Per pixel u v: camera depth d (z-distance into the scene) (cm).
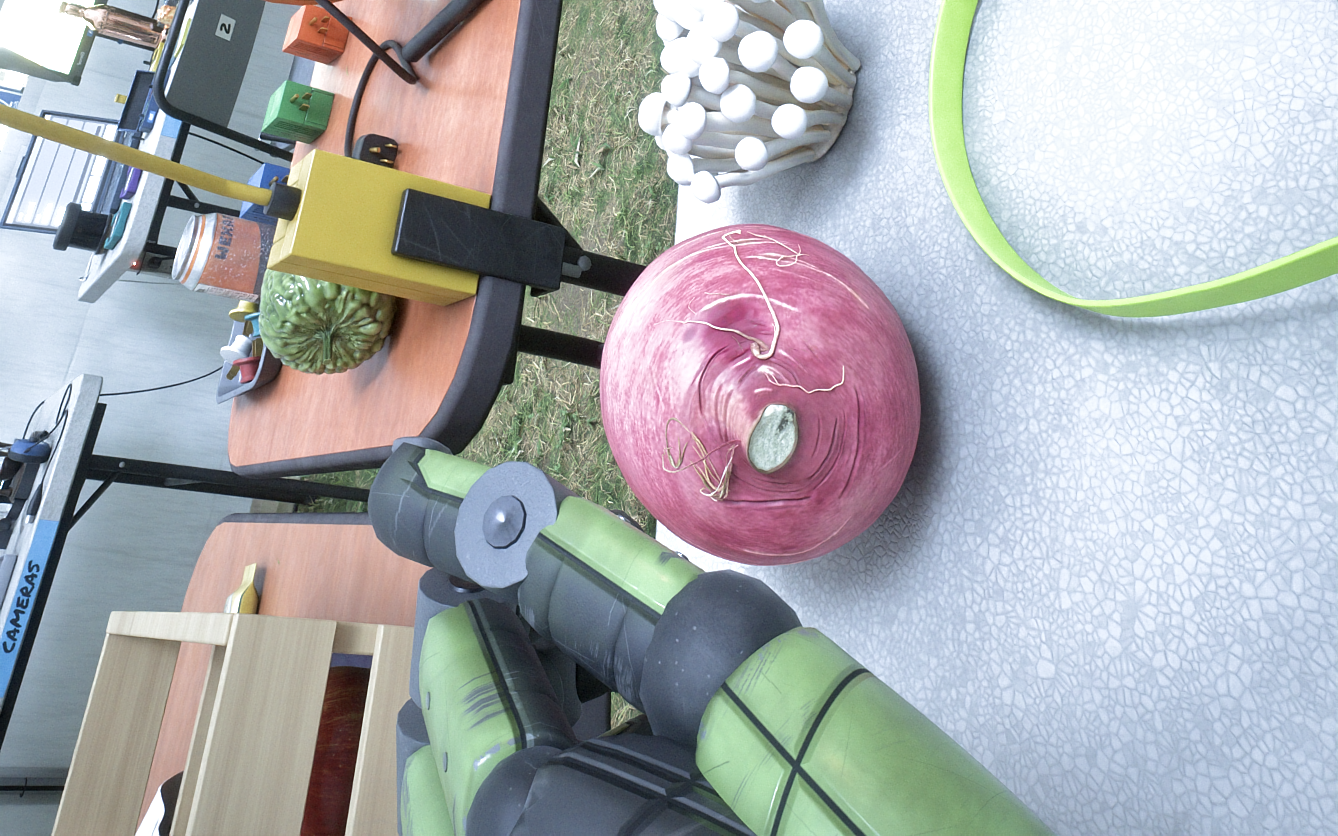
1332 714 23.5
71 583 293.9
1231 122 29.1
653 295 33.1
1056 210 32.9
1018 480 31.3
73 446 231.2
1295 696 24.1
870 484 30.9
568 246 88.3
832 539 31.2
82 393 235.2
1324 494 24.8
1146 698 26.7
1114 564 28.3
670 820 12.2
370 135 91.3
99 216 275.2
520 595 15.5
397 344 77.7
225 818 45.8
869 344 31.5
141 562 302.8
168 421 317.5
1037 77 35.1
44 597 225.2
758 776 12.3
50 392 306.1
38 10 317.0
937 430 34.2
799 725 12.5
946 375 34.6
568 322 214.3
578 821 12.4
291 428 93.5
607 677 14.6
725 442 30.2
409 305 78.1
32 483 249.4
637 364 32.2
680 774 12.9
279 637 49.1
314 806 49.5
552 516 15.8
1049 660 29.0
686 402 30.7
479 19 84.4
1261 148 28.2
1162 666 26.6
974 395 33.4
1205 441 27.2
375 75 106.1
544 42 76.7
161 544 306.4
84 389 235.8
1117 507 28.6
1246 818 24.3
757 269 32.3
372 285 68.5
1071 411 30.5
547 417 210.0
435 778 16.6
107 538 300.9
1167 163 30.3
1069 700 28.3
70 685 286.7
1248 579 25.5
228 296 95.6
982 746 29.9
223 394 111.4
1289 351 26.2
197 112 244.6
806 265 32.7
